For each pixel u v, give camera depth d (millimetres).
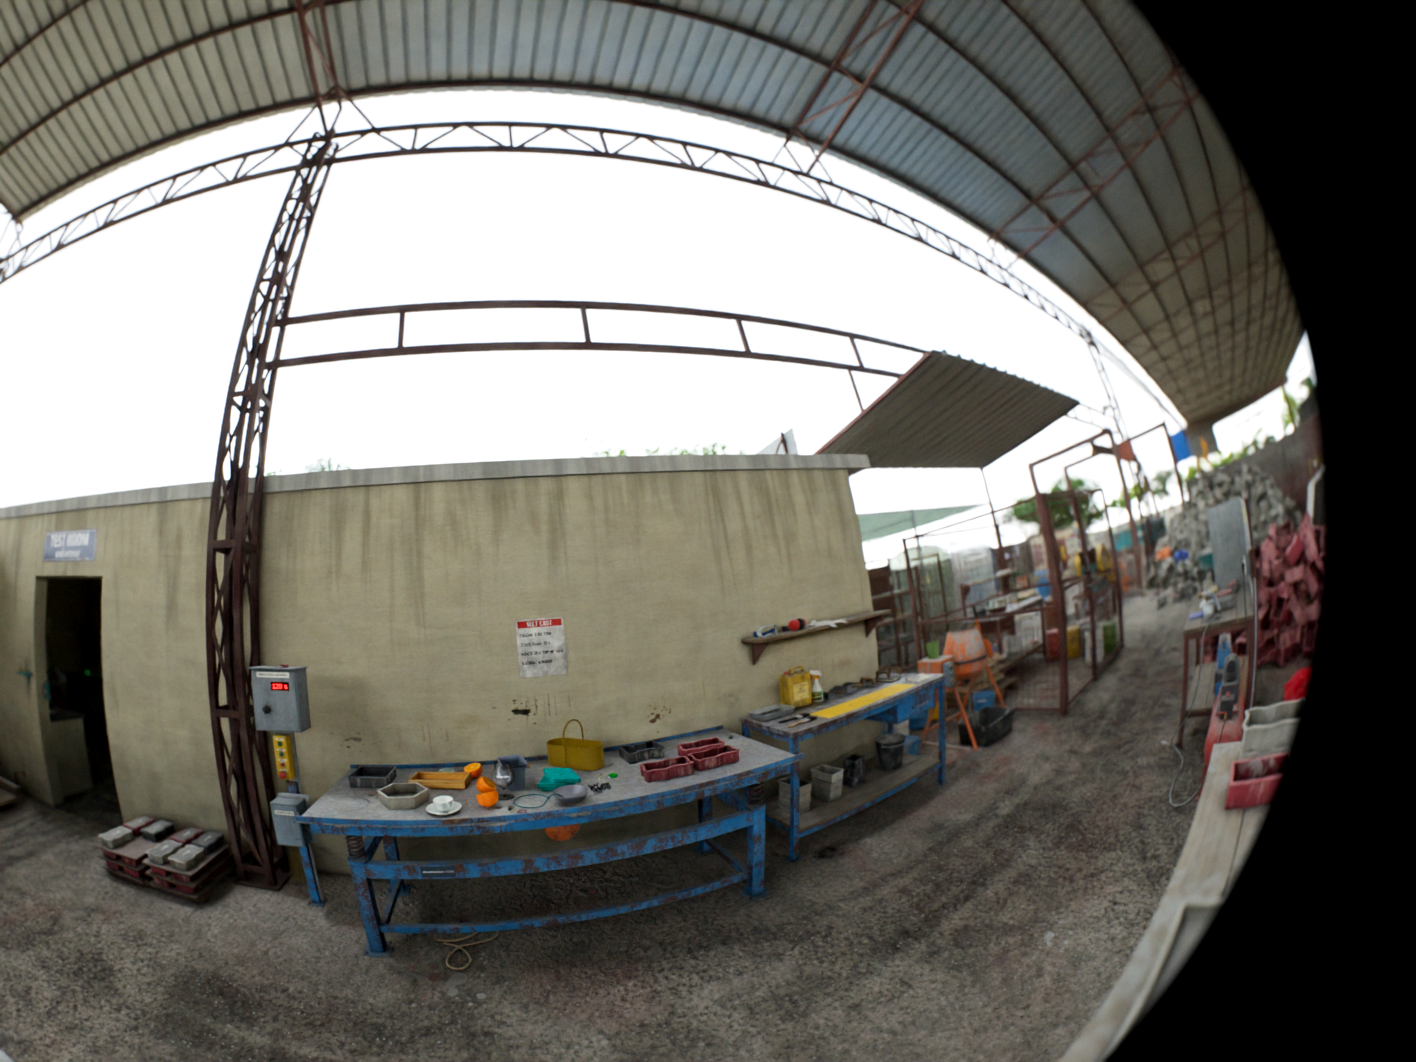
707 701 2825
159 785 2166
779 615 3031
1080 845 776
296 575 2699
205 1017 702
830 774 2352
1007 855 1112
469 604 2802
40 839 1321
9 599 2193
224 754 2140
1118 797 815
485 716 2647
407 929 1555
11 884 723
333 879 2161
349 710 2544
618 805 1740
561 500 3036
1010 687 3310
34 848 1185
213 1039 601
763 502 3227
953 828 1615
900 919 1129
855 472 3572
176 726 2312
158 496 2650
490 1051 890
